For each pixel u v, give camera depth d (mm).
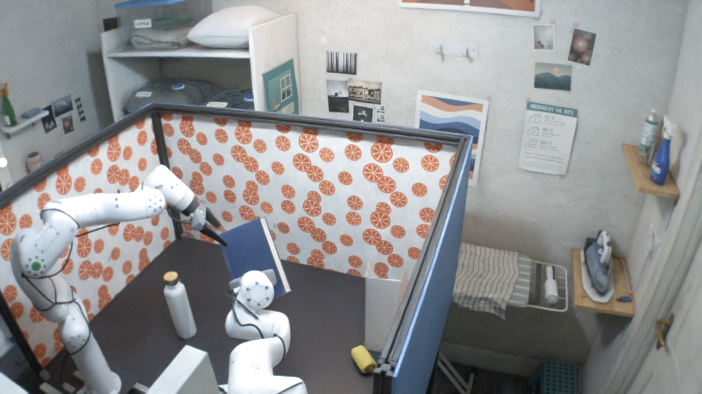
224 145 1812
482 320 2403
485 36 1744
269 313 1046
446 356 2594
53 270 1448
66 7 2142
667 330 1422
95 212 1127
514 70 1765
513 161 1945
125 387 1354
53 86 2194
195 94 2097
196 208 1338
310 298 1784
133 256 1862
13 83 1939
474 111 1902
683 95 1416
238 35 1724
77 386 1364
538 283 1898
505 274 1946
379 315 1460
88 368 1236
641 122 1653
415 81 1938
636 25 1492
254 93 1793
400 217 1692
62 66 2223
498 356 2461
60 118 2286
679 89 1461
